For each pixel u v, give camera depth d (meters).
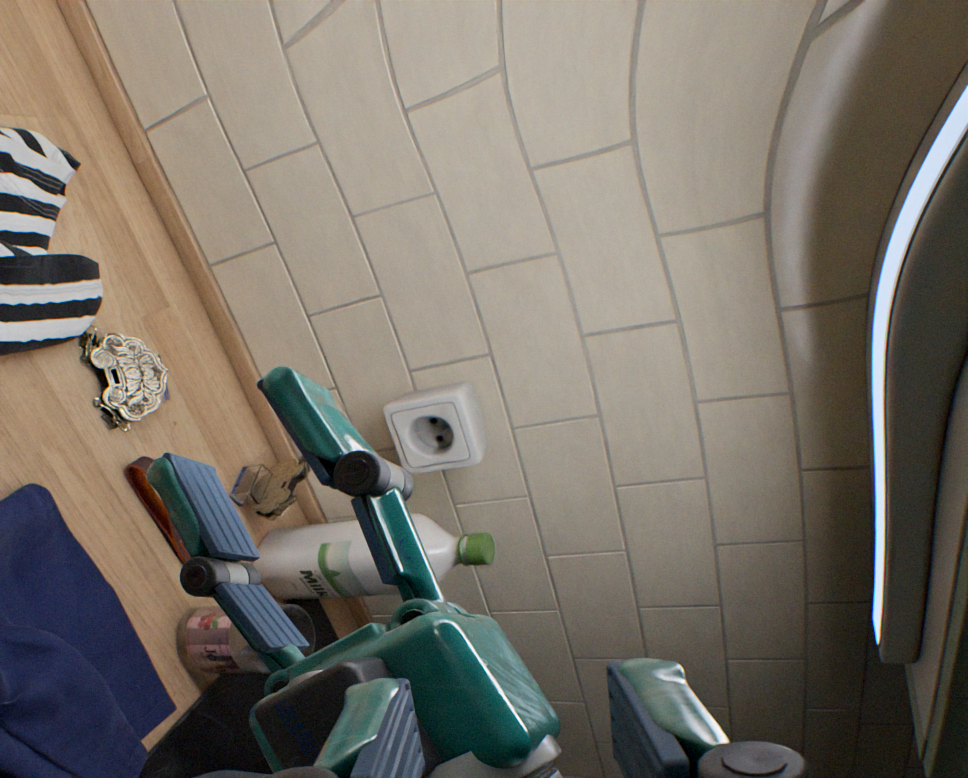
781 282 0.459
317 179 0.543
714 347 0.515
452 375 0.620
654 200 0.457
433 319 0.593
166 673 0.620
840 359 0.476
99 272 0.545
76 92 0.531
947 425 0.273
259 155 0.544
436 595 0.204
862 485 0.531
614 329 0.540
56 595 0.527
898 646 0.347
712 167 0.430
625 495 0.631
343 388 0.671
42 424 0.521
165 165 0.578
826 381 0.492
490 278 0.550
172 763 0.615
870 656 0.629
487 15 0.430
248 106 0.516
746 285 0.471
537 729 0.186
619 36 0.414
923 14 0.389
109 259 0.569
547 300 0.545
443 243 0.545
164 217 0.612
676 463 0.592
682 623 0.697
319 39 0.469
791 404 0.518
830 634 0.635
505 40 0.432
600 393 0.579
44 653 0.491
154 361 0.572
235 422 0.702
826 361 0.482
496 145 0.473
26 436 0.510
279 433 0.730
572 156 0.458
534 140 0.460
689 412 0.559
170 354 0.630
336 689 0.169
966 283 0.244
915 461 0.284
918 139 0.403
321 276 0.604
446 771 0.174
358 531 0.667
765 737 0.749
